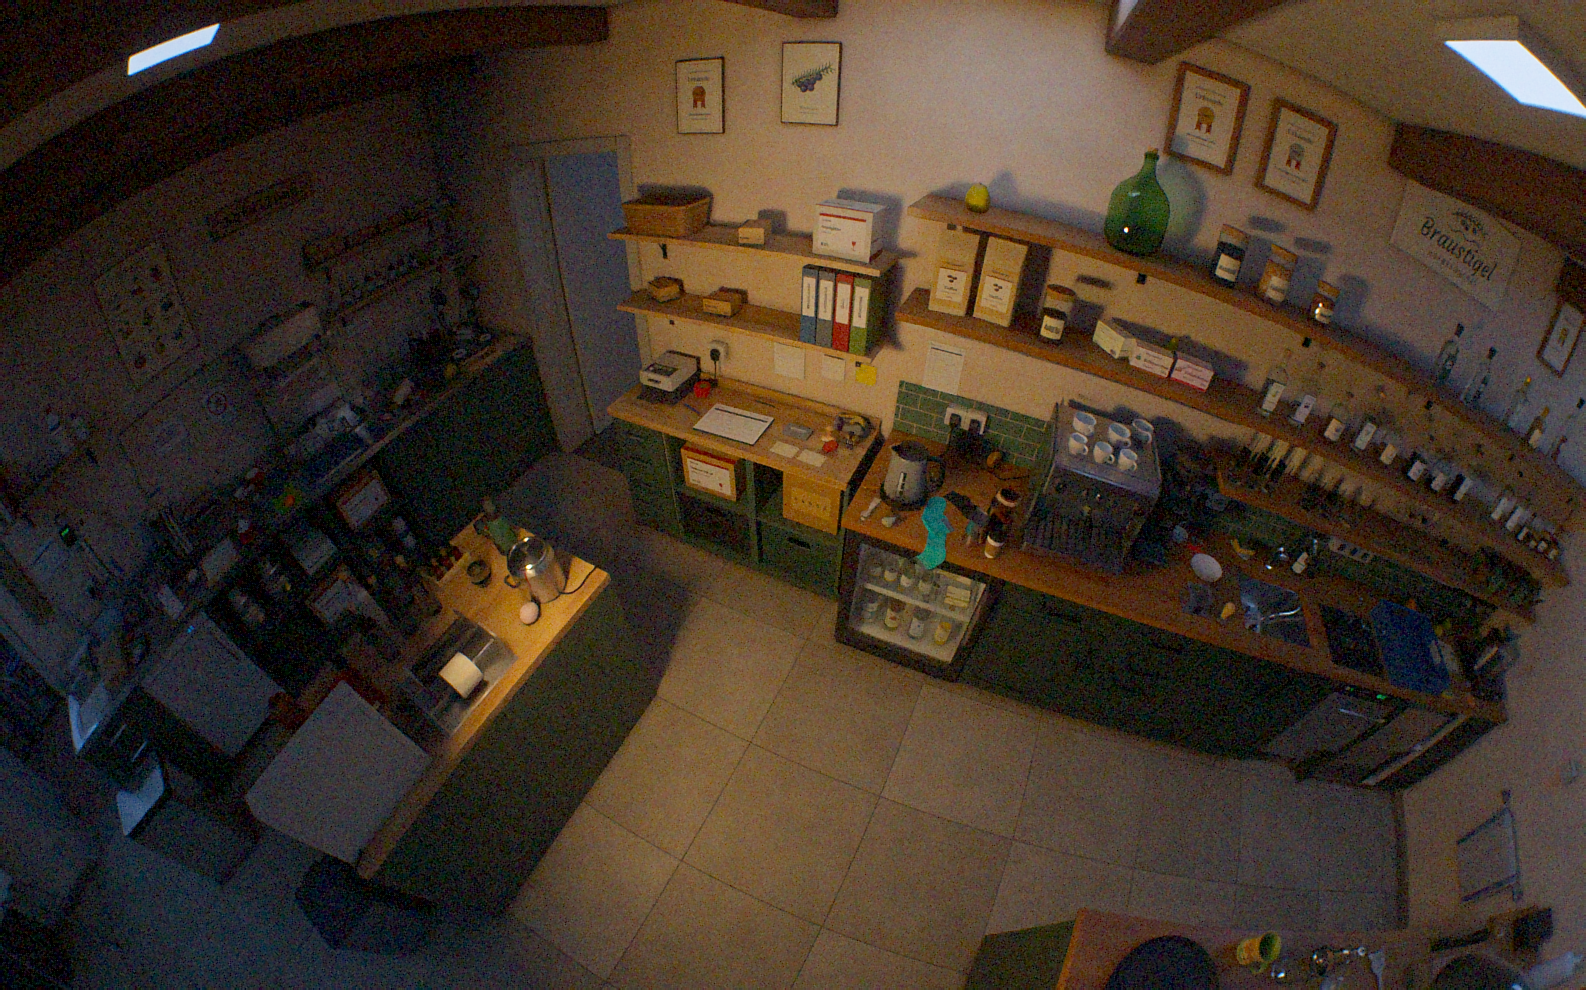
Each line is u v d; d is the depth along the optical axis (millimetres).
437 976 1141
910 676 2412
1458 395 989
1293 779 1756
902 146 1617
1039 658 1977
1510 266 655
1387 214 928
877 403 2311
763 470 2445
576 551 2918
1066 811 1860
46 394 658
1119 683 1860
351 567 2512
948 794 1963
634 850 1730
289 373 1838
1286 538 1628
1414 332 1052
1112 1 976
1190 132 1166
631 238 2014
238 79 588
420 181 2442
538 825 1591
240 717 1538
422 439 2498
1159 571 1732
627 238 2021
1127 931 838
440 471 2672
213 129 937
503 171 2324
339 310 2191
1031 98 1342
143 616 1155
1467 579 1110
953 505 1984
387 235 2244
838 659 2480
